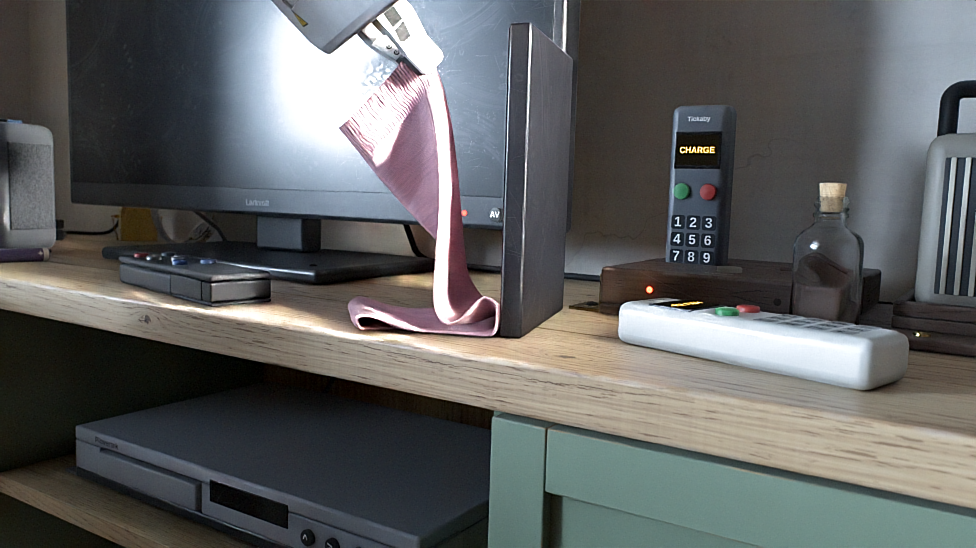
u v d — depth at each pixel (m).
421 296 0.687
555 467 0.430
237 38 0.887
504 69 0.704
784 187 0.760
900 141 0.704
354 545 0.605
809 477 0.367
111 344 0.924
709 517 0.385
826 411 0.354
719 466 0.381
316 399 0.927
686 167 0.659
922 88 0.691
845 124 0.727
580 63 0.864
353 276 0.778
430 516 0.607
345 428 0.820
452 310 0.527
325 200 0.834
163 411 0.862
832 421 0.351
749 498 0.374
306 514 0.631
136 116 0.997
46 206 0.953
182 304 0.604
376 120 0.529
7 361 0.830
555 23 0.675
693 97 0.800
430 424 0.843
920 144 0.695
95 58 1.035
